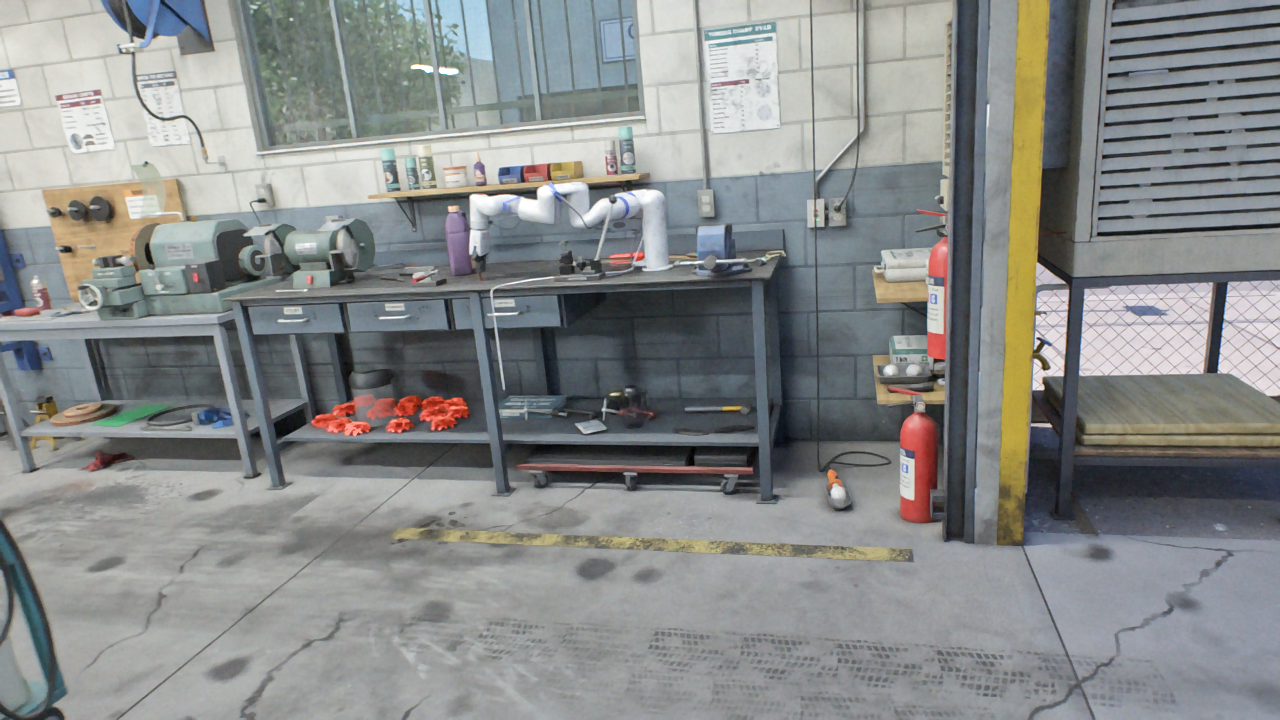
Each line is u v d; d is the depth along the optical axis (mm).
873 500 3110
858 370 3620
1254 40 2342
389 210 3945
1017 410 2572
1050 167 2679
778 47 3322
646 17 3411
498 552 2953
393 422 3711
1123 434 2814
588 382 3951
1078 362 2696
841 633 2311
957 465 2723
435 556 2963
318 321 3443
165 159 4163
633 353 3853
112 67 4084
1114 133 2494
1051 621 2284
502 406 3797
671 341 3790
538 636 2420
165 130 4109
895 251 3308
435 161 3817
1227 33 2362
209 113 4028
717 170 3519
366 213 3978
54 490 3946
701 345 3761
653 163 3577
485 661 2321
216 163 4032
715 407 3574
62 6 4054
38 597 1981
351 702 2193
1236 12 2346
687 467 3290
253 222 4145
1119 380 3244
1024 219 2411
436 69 3752
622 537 2983
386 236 3988
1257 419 2742
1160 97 2439
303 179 4009
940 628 2295
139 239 3872
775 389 3659
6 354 4799
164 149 4148
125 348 4573
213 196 4157
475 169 3649
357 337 4190
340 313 3408
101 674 2415
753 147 3456
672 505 3214
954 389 2654
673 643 2331
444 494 3506
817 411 3418
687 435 3336
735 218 3560
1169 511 2838
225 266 3806
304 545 3139
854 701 2033
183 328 3739
